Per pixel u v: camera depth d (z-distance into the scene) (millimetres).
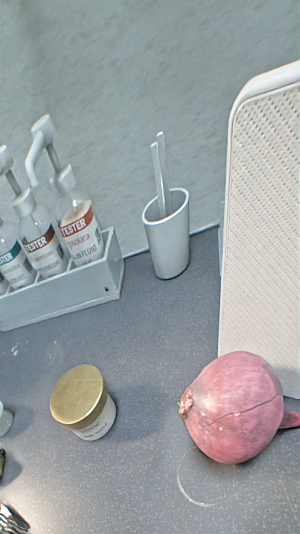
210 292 269
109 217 319
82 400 216
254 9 187
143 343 278
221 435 145
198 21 194
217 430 145
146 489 209
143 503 205
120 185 289
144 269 332
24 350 367
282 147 91
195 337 253
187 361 245
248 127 92
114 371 278
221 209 296
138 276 331
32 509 247
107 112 241
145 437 229
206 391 148
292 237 111
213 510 183
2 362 378
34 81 231
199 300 271
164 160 233
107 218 320
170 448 215
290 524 162
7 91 239
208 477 193
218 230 305
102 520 213
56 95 237
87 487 232
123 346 289
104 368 286
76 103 239
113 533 205
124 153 265
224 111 231
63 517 229
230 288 147
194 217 306
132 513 205
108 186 292
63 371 313
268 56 203
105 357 293
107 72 221
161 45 205
